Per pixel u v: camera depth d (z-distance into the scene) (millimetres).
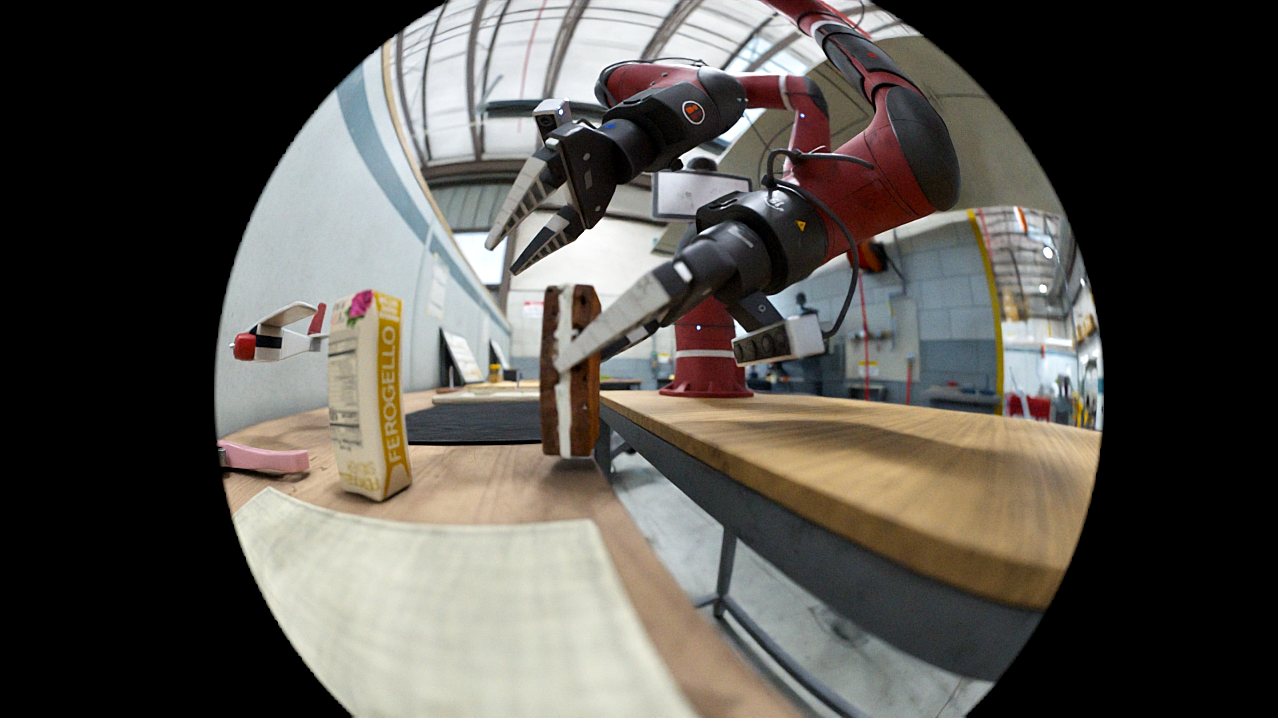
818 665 534
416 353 881
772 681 521
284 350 86
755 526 131
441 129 2019
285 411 162
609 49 1730
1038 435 70
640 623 55
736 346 230
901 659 373
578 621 53
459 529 85
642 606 62
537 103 2075
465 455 181
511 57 1375
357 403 78
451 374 838
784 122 735
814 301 2150
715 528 1622
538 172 135
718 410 334
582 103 2252
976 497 52
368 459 81
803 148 357
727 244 163
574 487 144
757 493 133
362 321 77
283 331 79
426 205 700
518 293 3819
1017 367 2229
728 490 155
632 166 181
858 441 158
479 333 1973
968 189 486
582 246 4269
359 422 79
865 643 548
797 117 325
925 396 1013
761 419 262
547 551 82
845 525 80
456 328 1396
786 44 1042
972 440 119
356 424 77
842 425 219
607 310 135
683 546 1432
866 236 180
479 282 1803
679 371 586
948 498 60
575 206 200
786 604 900
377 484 84
